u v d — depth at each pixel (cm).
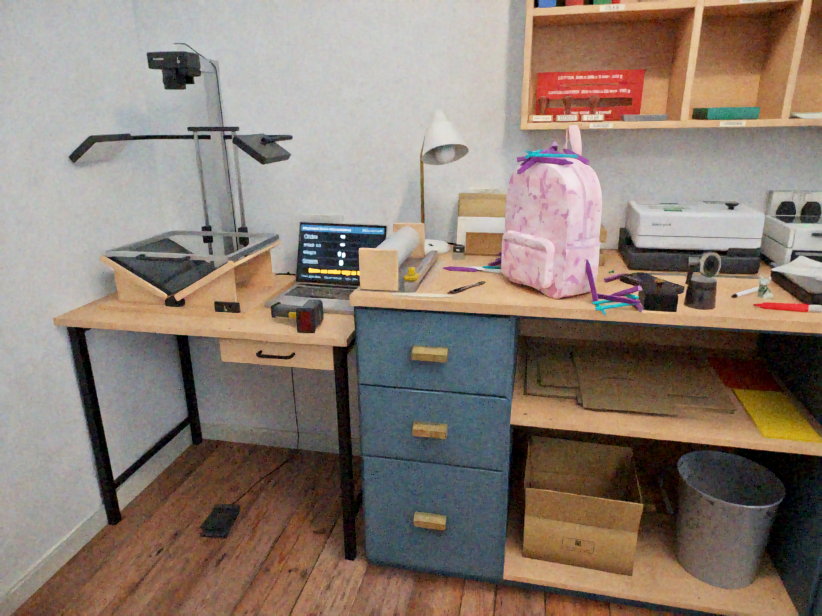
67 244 179.1
